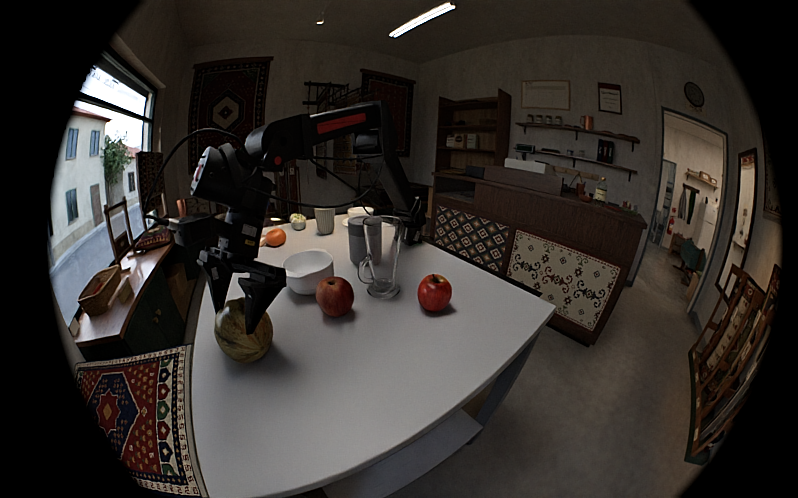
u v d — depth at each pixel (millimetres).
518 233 1457
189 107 1607
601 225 1001
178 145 122
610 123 1679
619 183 1797
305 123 270
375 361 297
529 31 1830
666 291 1656
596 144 1900
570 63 1757
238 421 158
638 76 1149
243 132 2319
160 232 926
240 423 157
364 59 3000
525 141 2618
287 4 1269
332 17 1798
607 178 1902
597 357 1056
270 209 2553
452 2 1509
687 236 2621
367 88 3239
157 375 251
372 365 290
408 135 4084
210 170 174
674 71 696
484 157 3170
